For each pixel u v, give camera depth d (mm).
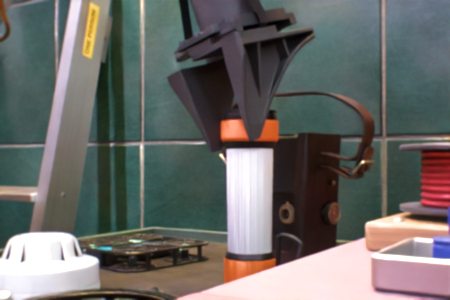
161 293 409
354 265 285
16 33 1138
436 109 734
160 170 953
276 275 260
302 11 830
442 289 214
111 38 1012
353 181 788
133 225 980
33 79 1111
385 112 769
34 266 496
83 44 921
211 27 494
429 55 740
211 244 845
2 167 1151
